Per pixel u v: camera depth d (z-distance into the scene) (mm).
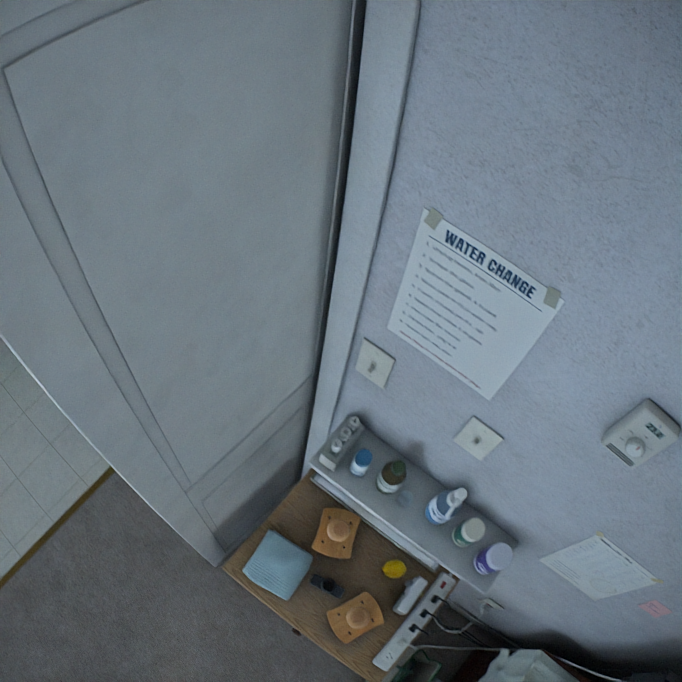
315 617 1278
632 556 709
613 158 357
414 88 472
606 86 312
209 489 1109
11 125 277
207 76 373
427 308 723
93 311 469
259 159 503
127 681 1611
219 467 1059
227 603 1789
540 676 1078
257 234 597
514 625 1428
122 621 1741
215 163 458
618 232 406
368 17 425
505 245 539
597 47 290
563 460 712
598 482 674
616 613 875
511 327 620
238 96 416
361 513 1403
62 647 1667
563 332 555
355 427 1074
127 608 1769
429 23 396
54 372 472
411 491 1081
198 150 429
